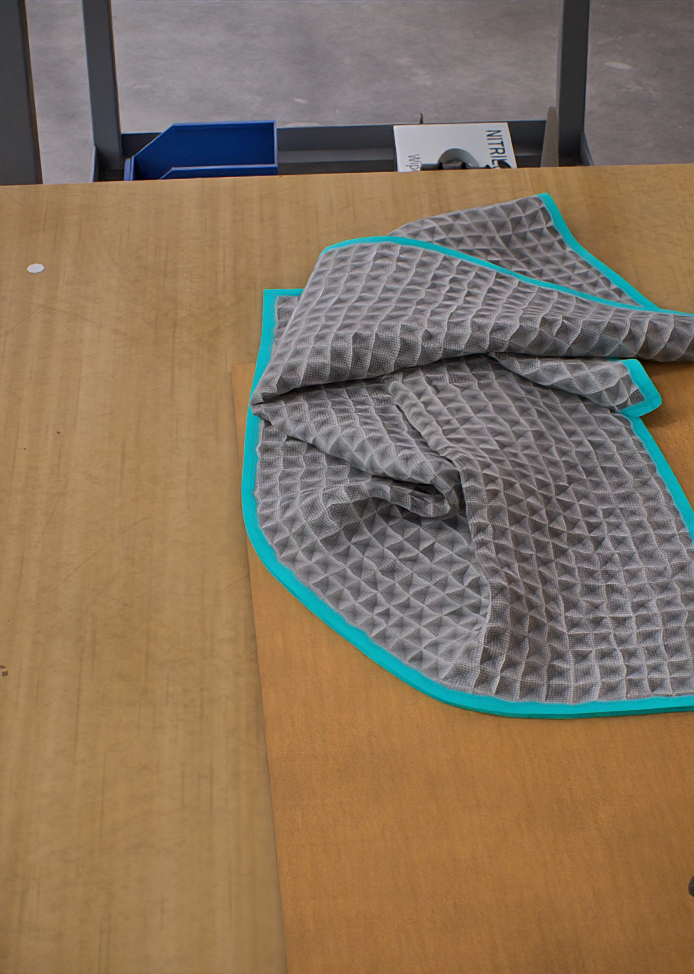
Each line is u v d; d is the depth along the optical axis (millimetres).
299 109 3058
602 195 1079
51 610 840
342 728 782
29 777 770
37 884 730
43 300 1012
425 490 875
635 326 944
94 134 2502
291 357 929
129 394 952
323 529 856
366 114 3044
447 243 1008
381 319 941
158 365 969
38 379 962
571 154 2536
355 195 1082
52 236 1056
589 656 805
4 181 1627
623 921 708
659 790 755
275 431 917
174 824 752
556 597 826
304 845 737
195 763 775
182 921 717
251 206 1075
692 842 735
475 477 849
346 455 892
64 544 872
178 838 746
